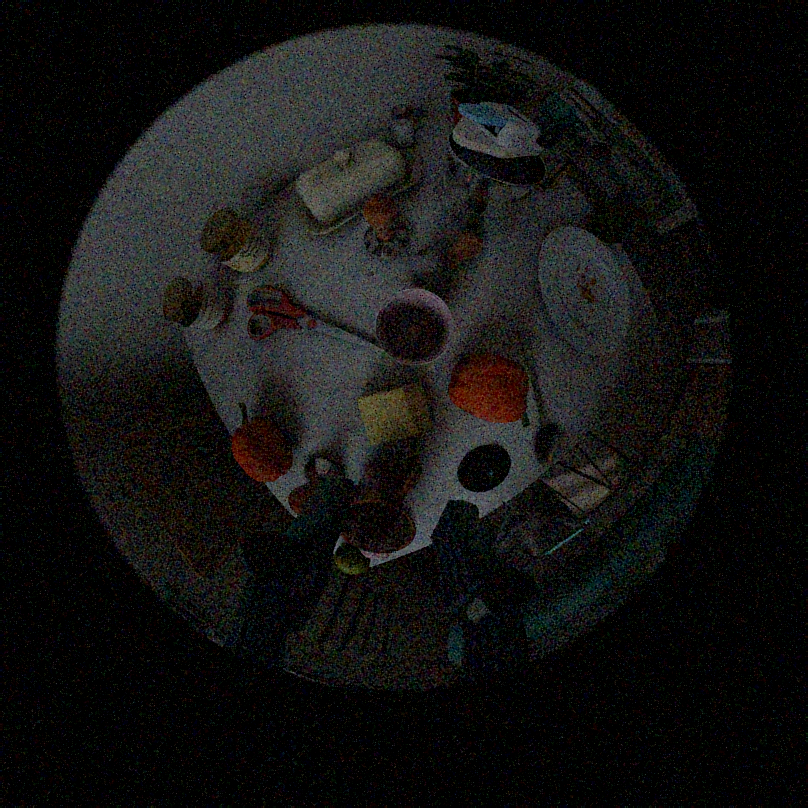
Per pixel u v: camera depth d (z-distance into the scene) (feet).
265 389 0.966
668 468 0.293
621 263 0.802
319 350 0.941
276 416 0.963
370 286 0.921
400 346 0.907
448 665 1.001
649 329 0.786
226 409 0.991
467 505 0.250
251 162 0.676
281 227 0.957
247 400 0.977
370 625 1.313
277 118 0.522
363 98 0.625
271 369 0.962
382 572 2.689
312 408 0.947
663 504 0.215
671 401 2.725
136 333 0.847
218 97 0.221
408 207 0.905
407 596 2.471
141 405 1.299
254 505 2.022
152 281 0.744
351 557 0.795
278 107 0.463
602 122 0.464
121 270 0.490
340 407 0.936
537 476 0.865
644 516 0.249
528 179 0.650
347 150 0.658
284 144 0.698
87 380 0.508
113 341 0.668
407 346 0.905
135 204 0.336
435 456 0.906
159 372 1.313
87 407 0.548
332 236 0.934
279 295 0.921
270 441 0.804
